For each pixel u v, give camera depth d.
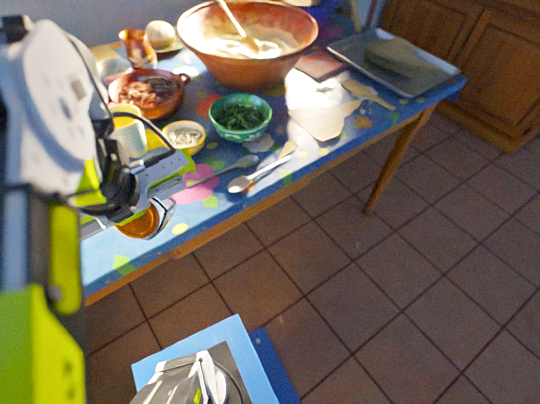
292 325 1.227
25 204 0.105
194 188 0.623
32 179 0.108
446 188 1.687
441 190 1.677
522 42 1.513
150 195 0.303
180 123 0.675
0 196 0.107
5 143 0.114
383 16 2.033
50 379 0.093
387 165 1.233
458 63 1.795
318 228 1.504
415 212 1.582
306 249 1.433
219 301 1.274
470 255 1.442
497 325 1.254
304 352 1.169
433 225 1.537
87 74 0.181
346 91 0.844
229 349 0.516
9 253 0.099
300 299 1.293
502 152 1.875
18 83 0.117
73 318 0.114
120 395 1.068
